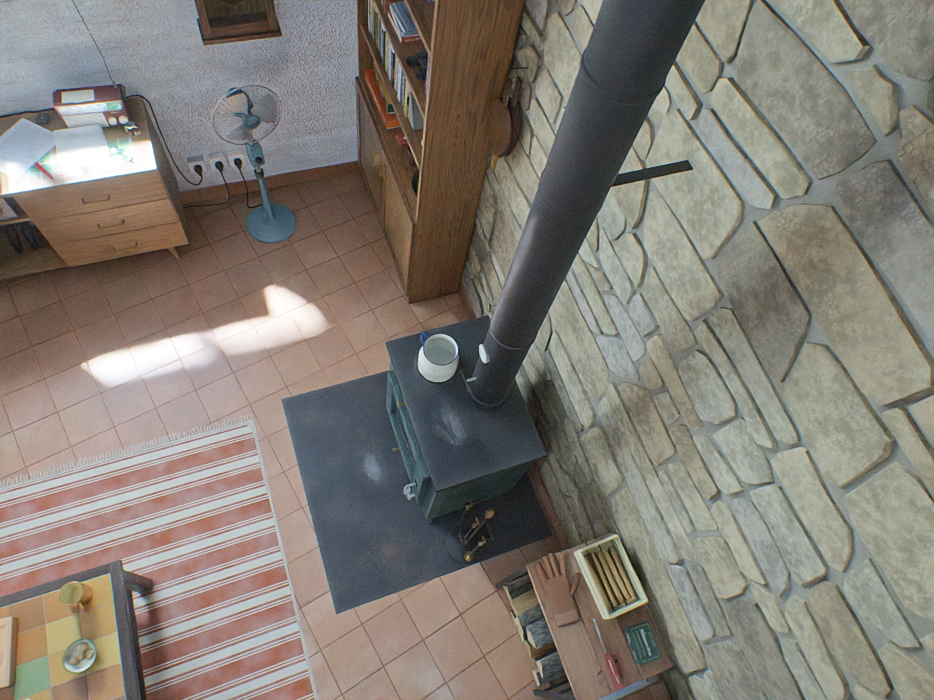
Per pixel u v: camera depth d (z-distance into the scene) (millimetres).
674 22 944
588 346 2240
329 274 3531
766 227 1309
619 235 1865
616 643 2218
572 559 2326
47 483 2861
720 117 1349
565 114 1194
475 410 2402
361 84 3198
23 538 2749
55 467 2898
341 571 2858
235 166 3452
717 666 1954
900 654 1261
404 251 3199
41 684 2172
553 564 2295
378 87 3120
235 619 2718
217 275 3438
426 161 2504
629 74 1028
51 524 2788
